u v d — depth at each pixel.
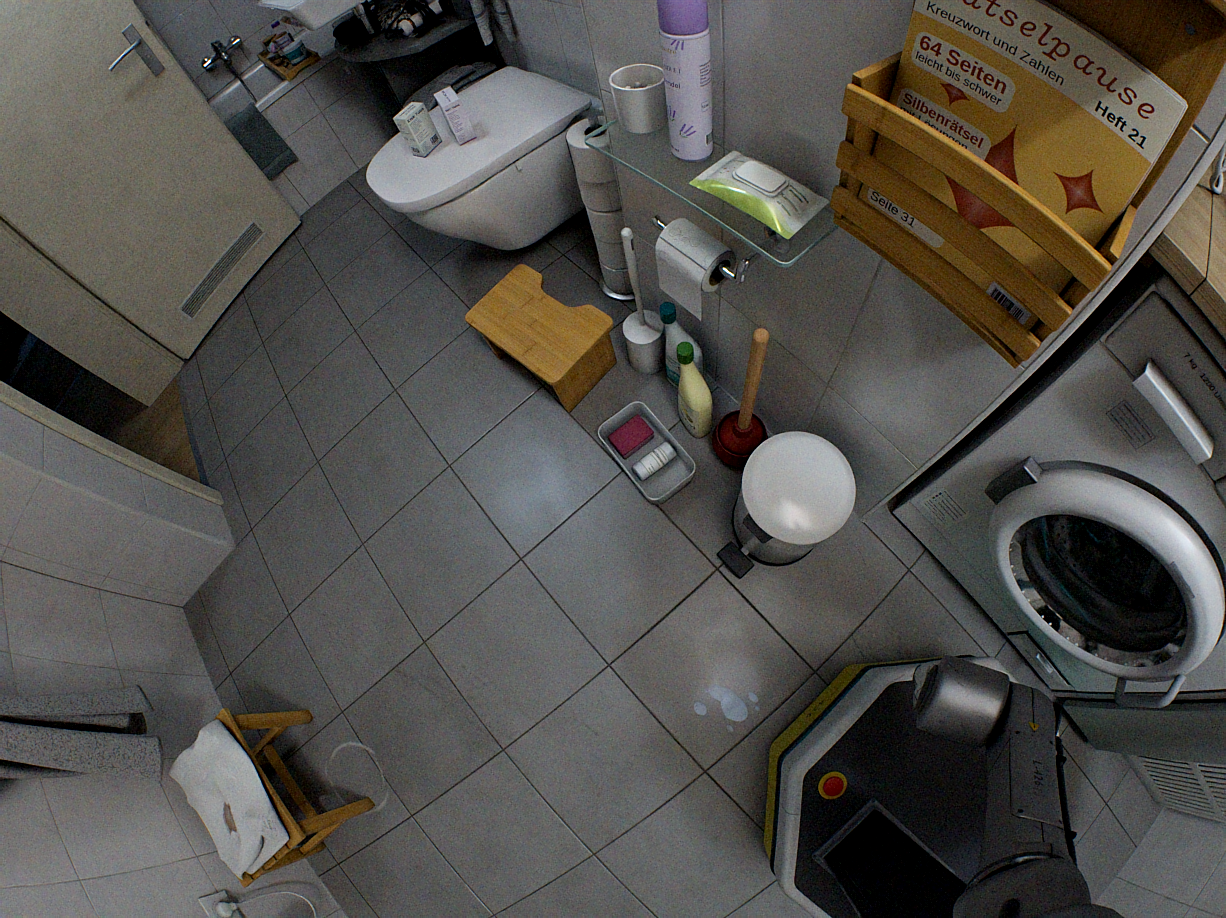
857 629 0.979
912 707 0.689
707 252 0.670
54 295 0.979
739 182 0.500
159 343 1.465
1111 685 0.611
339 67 1.387
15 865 0.235
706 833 0.881
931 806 0.622
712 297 0.932
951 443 0.633
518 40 1.084
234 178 1.359
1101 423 0.424
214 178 1.291
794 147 0.502
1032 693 0.334
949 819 0.606
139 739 0.646
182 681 1.031
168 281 1.347
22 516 0.638
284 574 1.217
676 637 1.035
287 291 1.596
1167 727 0.463
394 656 1.103
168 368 1.540
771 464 0.841
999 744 0.310
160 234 1.226
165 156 1.083
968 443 0.770
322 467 1.308
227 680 1.135
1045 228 0.239
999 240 0.328
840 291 0.628
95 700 0.595
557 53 1.024
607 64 0.623
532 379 1.293
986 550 0.794
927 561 0.998
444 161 0.990
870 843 0.550
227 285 1.579
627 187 0.869
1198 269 0.203
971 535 0.812
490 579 1.135
